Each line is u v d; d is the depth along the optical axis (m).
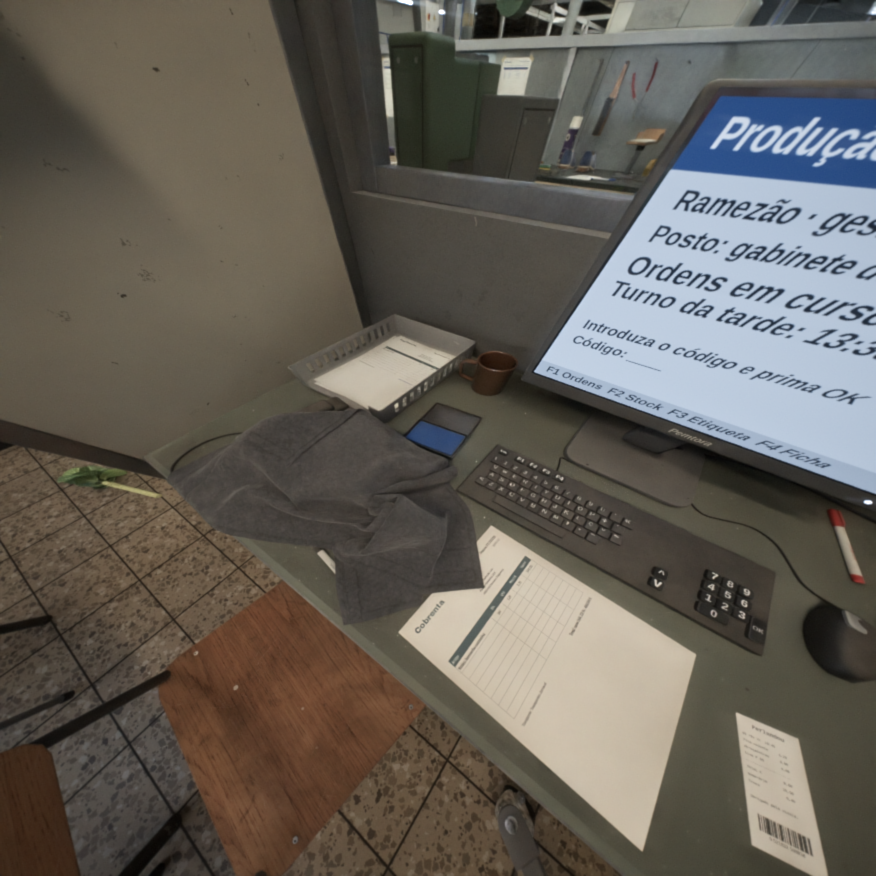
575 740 0.252
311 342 0.682
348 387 0.545
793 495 0.422
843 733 0.259
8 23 0.225
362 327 0.783
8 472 1.160
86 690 0.744
